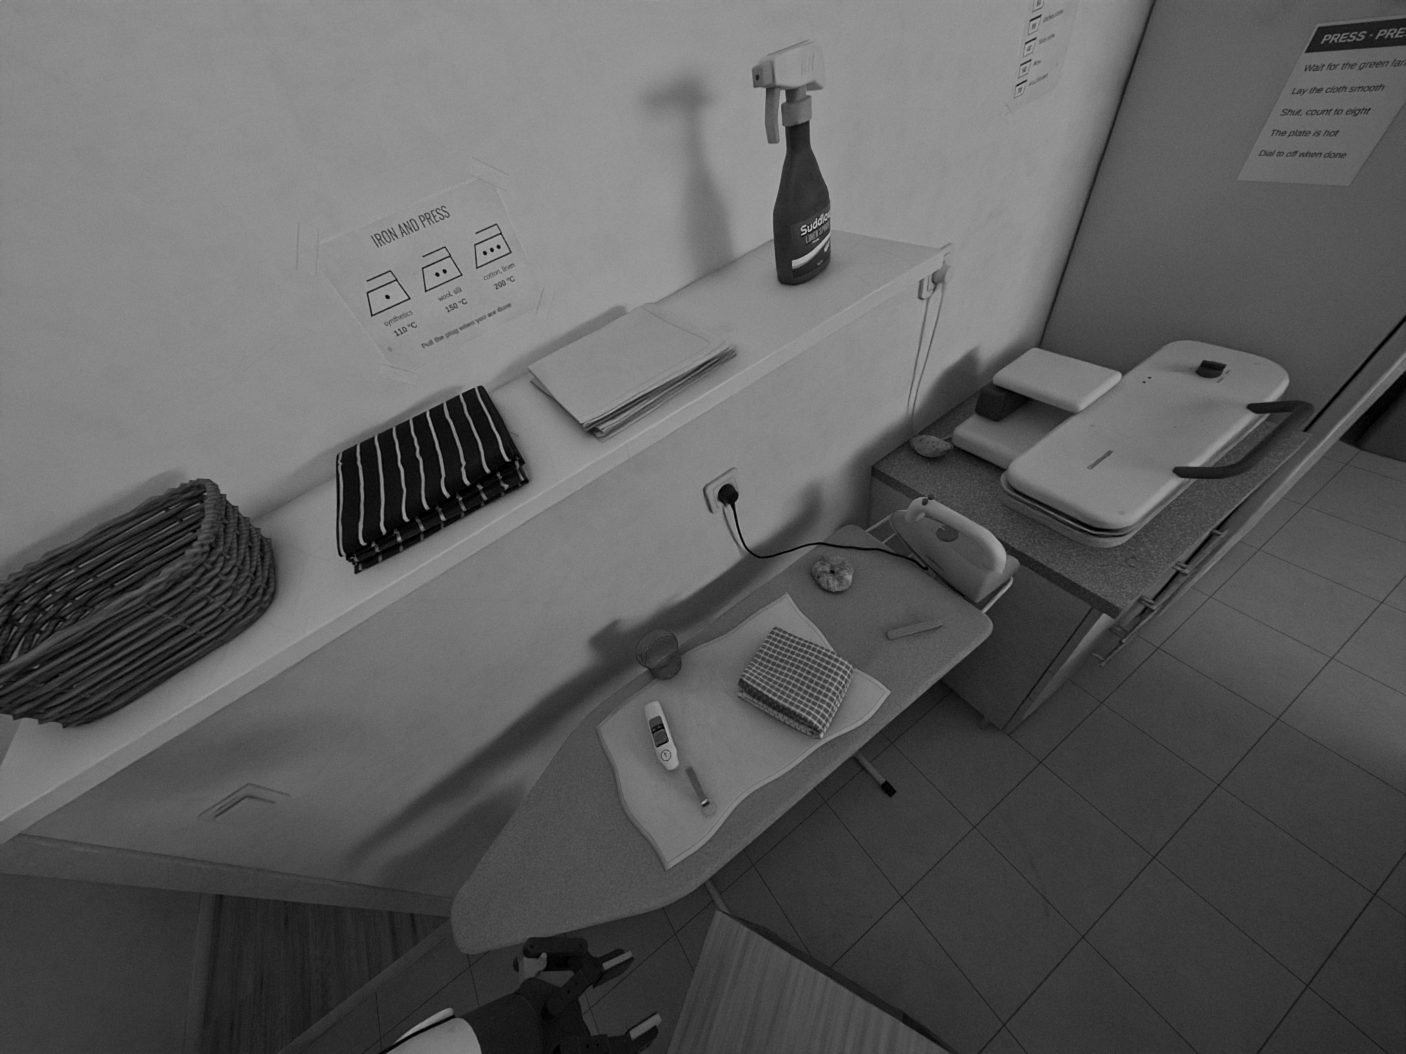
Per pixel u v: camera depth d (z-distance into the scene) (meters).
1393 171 0.805
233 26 0.391
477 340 0.614
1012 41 0.797
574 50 0.510
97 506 0.507
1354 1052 1.032
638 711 0.987
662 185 0.630
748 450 1.003
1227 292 1.043
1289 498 1.831
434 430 0.560
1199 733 1.443
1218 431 0.922
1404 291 0.860
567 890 0.815
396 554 0.477
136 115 0.389
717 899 1.449
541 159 0.547
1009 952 1.250
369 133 0.464
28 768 0.411
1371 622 1.516
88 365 0.449
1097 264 1.205
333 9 0.412
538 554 0.858
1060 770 1.468
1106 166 1.092
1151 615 1.262
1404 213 0.818
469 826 1.220
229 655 0.441
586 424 0.507
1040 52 0.838
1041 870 1.335
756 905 1.437
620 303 0.687
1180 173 1.005
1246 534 1.784
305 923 1.712
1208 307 1.081
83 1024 1.357
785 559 1.330
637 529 0.956
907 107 0.760
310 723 0.797
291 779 0.839
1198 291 1.080
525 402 0.613
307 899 1.021
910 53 0.713
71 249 0.408
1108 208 1.129
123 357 0.459
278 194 0.454
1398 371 1.083
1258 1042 1.070
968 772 1.521
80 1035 1.340
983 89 0.818
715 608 1.275
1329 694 1.428
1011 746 1.538
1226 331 1.078
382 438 0.570
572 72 0.519
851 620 1.003
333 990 1.561
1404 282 0.855
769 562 1.293
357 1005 1.516
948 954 1.274
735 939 0.751
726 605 1.297
